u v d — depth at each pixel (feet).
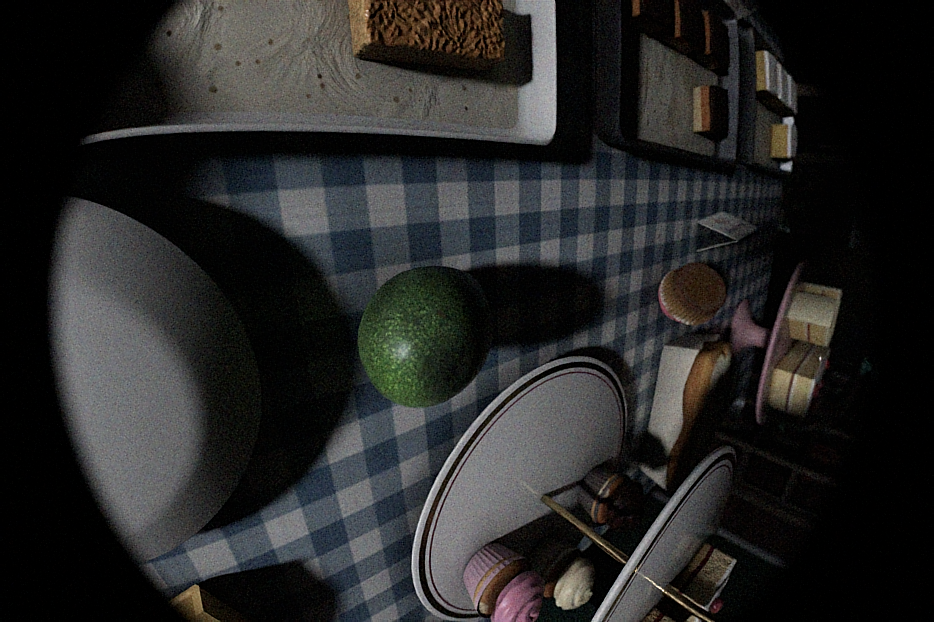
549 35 0.687
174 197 0.468
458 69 0.662
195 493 0.473
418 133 0.565
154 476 0.425
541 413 0.965
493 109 0.727
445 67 0.646
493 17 0.604
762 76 1.406
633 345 1.308
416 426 0.806
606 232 1.065
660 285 1.261
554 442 1.033
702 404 1.358
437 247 0.739
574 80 0.863
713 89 1.134
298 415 0.643
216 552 0.595
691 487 0.629
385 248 0.674
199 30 0.420
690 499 0.651
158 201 0.457
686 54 1.124
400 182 0.663
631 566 0.548
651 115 1.060
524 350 0.963
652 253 1.252
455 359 0.491
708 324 1.743
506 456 0.918
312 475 0.682
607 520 1.076
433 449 0.850
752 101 1.407
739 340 1.986
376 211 0.649
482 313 0.541
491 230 0.811
